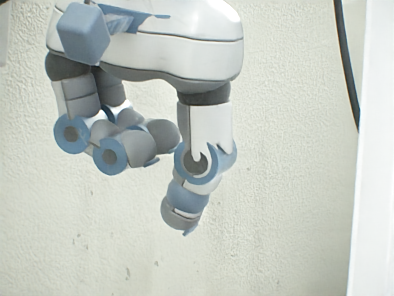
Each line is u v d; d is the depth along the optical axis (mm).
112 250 689
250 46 840
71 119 552
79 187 660
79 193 660
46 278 633
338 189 979
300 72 913
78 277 659
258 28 851
